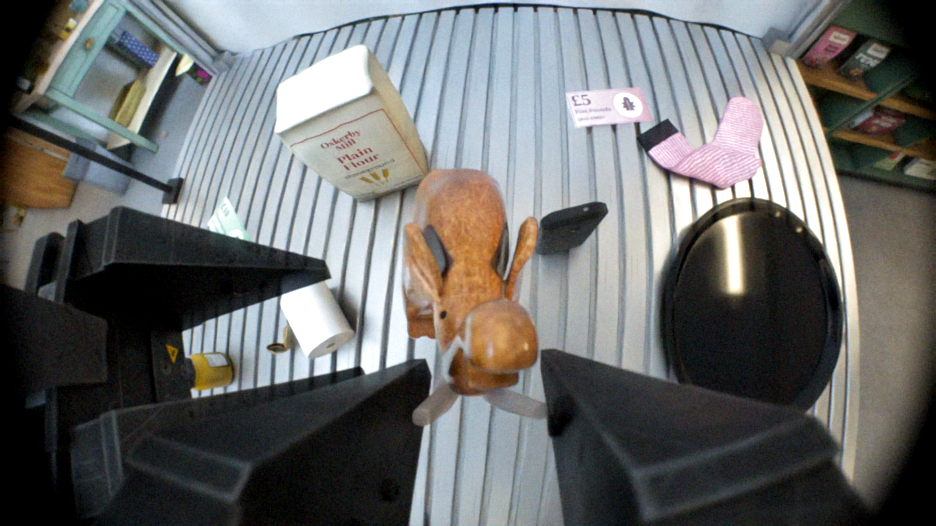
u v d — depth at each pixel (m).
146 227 0.080
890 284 0.847
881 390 0.760
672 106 0.412
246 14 0.482
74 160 1.270
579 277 0.379
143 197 1.624
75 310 0.056
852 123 0.725
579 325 0.367
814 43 0.534
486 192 0.142
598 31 0.475
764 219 0.354
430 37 0.504
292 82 0.269
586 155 0.412
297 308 0.348
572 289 0.377
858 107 0.596
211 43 0.549
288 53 0.562
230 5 0.449
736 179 0.363
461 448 0.363
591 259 0.394
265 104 0.532
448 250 0.126
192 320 0.115
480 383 0.074
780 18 0.364
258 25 0.518
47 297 0.052
